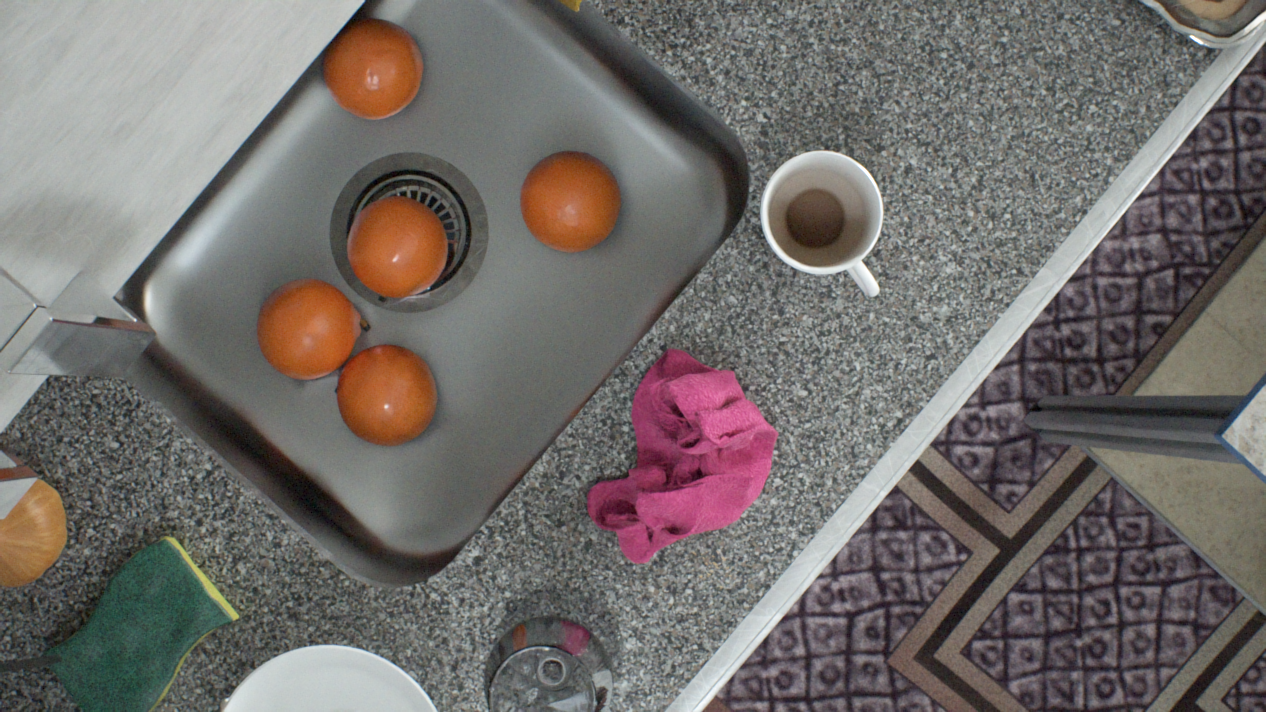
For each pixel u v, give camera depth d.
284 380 1.615
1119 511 2.306
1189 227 2.312
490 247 1.617
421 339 1.615
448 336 1.615
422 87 1.618
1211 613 2.305
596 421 1.414
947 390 1.414
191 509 1.413
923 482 2.307
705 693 1.410
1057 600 2.305
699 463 1.389
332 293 1.566
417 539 1.610
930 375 1.414
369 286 1.569
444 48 1.619
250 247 1.616
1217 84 1.417
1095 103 1.418
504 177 1.617
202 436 1.487
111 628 1.385
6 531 1.356
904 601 2.305
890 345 1.415
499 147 1.618
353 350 1.615
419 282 1.562
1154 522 2.306
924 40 1.418
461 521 1.610
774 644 2.304
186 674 1.411
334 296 1.565
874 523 2.306
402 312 1.616
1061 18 1.418
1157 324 2.310
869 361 1.415
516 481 1.606
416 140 1.618
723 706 2.303
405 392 1.550
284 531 1.413
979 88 1.418
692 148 1.612
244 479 1.434
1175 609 2.305
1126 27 1.418
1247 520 2.083
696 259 1.612
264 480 1.521
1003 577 2.305
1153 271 2.311
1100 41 1.418
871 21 1.418
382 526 1.610
